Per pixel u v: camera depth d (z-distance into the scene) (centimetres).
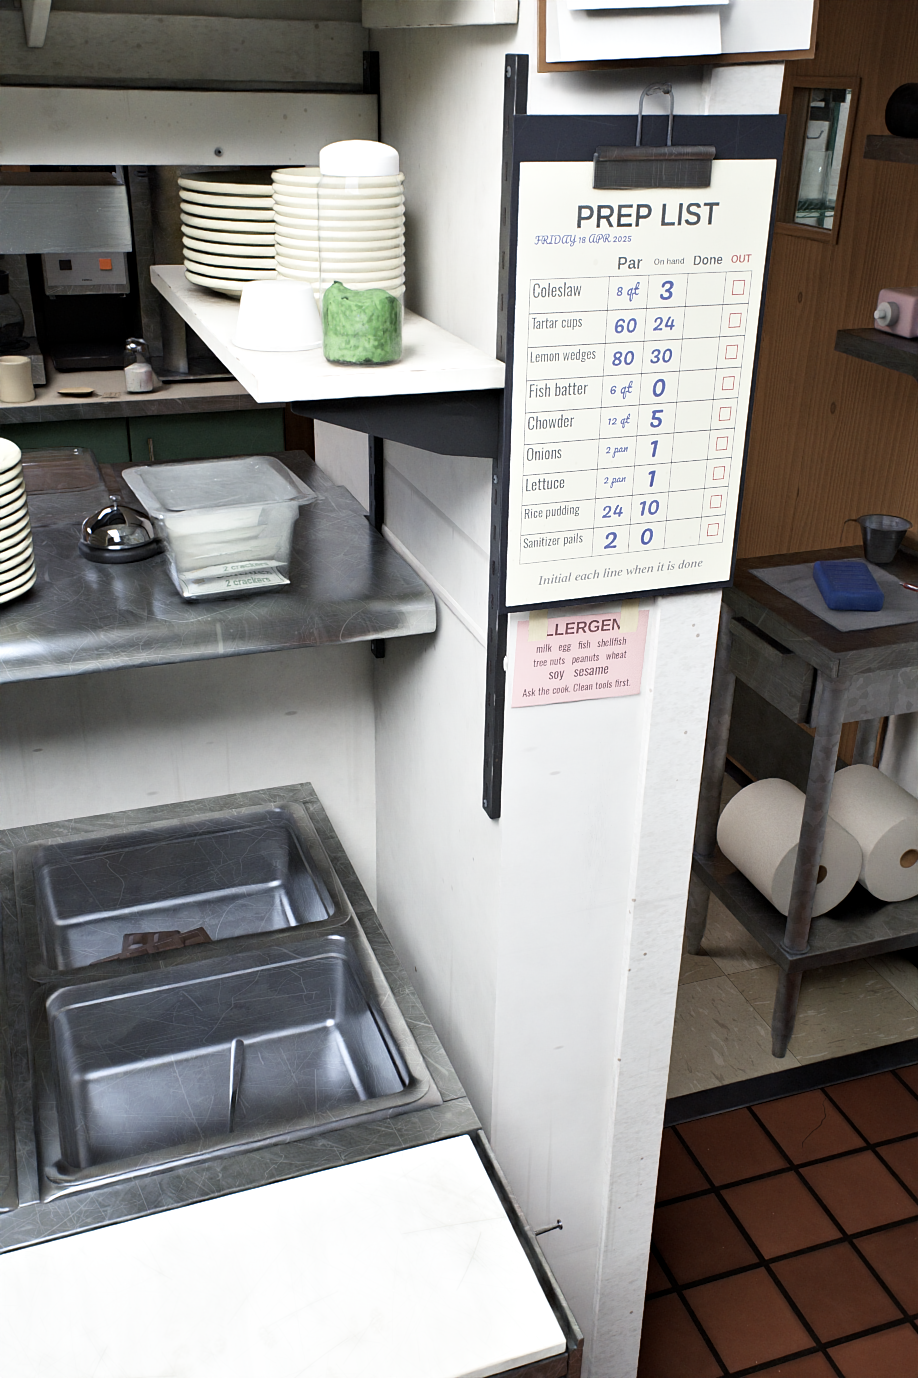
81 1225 101.6
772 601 224.5
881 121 260.9
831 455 289.5
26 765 152.4
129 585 131.7
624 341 105.2
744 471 114.2
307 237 112.7
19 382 317.8
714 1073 243.0
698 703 124.2
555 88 97.1
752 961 273.5
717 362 108.8
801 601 224.3
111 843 150.5
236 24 126.8
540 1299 96.4
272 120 127.4
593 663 119.5
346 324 100.6
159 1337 93.1
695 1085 240.1
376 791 169.6
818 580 228.6
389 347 102.2
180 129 125.0
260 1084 128.6
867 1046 250.7
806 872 228.0
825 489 293.2
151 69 125.9
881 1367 189.9
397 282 116.9
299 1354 92.1
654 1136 148.0
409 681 148.0
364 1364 91.5
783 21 99.0
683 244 103.6
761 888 242.8
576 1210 150.5
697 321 106.7
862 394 276.7
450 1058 152.2
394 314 101.6
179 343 340.5
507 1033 135.4
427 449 107.0
